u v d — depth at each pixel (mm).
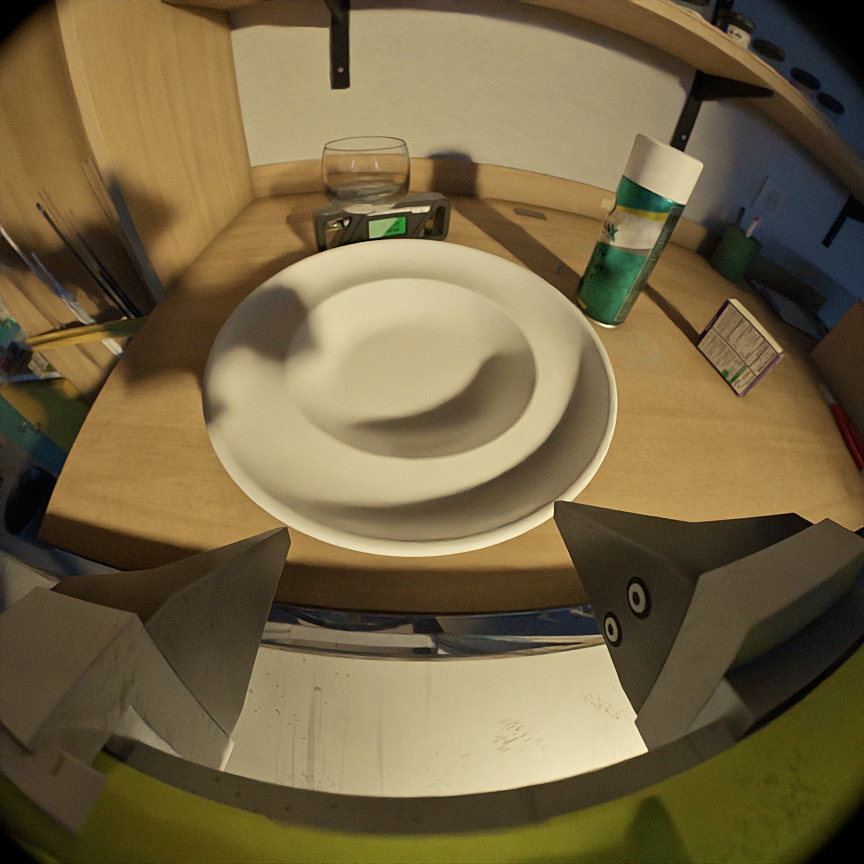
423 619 939
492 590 175
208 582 57
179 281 325
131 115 165
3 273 232
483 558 184
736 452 237
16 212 216
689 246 509
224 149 344
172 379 242
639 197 199
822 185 286
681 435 242
